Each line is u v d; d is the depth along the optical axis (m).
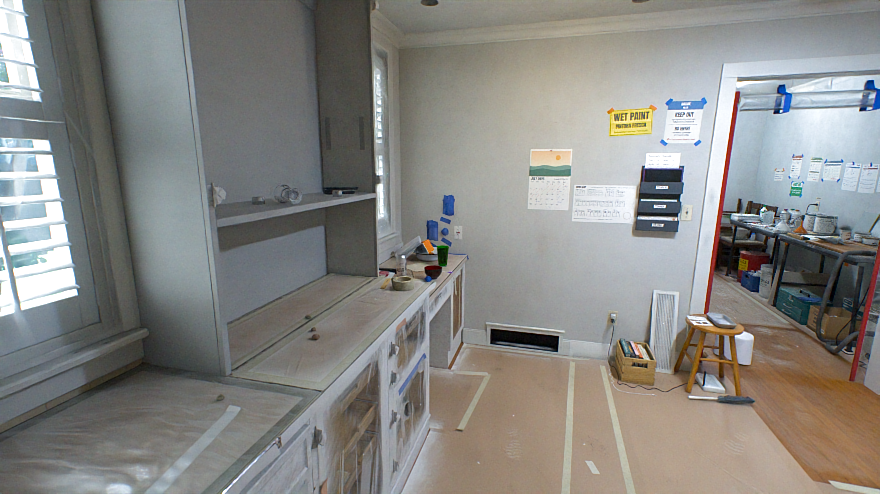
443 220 3.377
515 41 2.979
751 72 2.638
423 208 3.404
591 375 3.002
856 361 2.926
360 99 2.100
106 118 1.135
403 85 3.254
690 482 2.013
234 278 1.643
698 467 2.112
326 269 2.322
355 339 1.465
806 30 2.545
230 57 1.565
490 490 1.948
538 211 3.164
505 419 2.481
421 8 2.596
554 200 3.114
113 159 1.157
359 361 1.342
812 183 4.934
